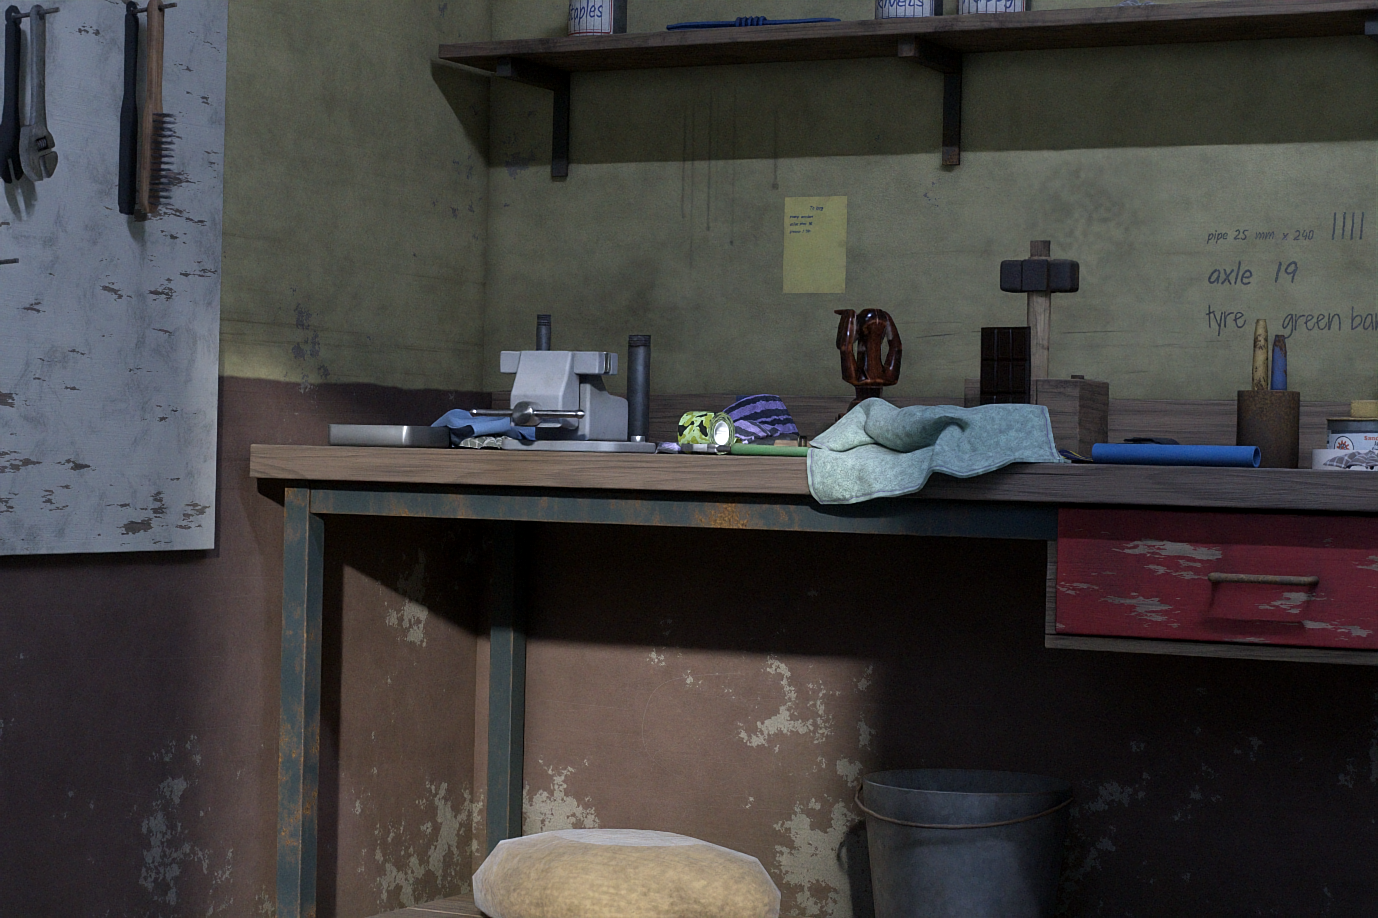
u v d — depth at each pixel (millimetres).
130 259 3460
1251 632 3078
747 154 4054
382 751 4032
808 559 4001
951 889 3404
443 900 4016
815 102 4004
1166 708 3751
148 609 3542
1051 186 3836
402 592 4070
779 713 4020
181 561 3601
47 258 3320
